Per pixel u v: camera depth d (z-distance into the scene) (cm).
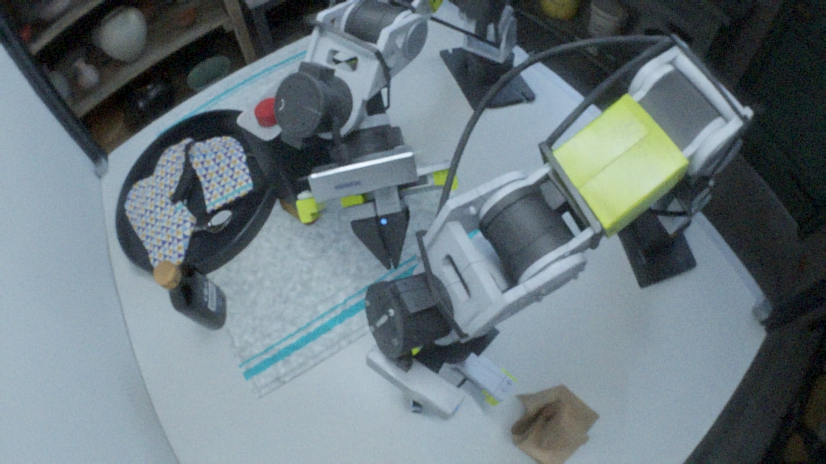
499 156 62.0
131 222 56.3
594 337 47.6
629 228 54.1
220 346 48.3
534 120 65.8
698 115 20.8
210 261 50.9
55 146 47.0
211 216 56.5
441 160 61.8
